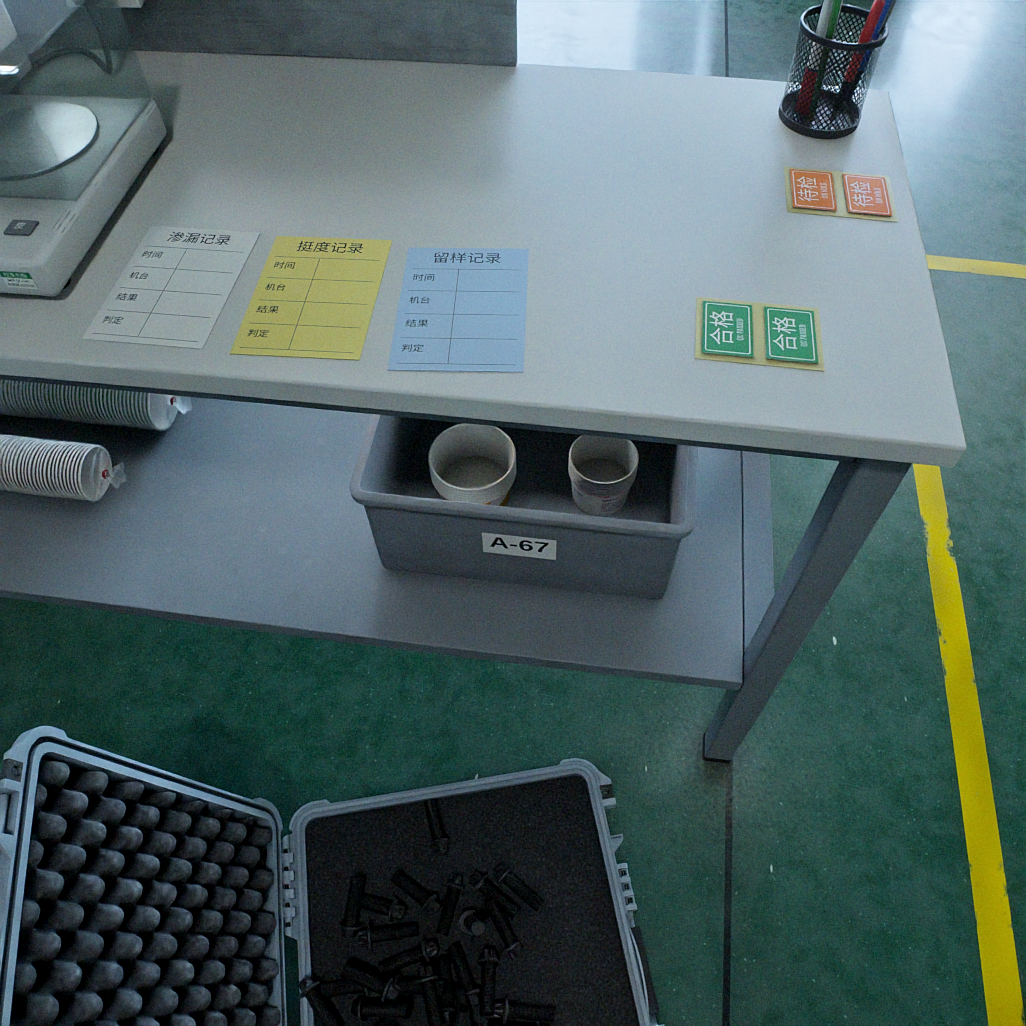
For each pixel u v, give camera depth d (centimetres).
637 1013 96.3
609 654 106.6
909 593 145.0
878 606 143.6
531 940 101.2
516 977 99.0
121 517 118.8
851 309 69.6
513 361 66.3
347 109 87.2
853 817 123.9
